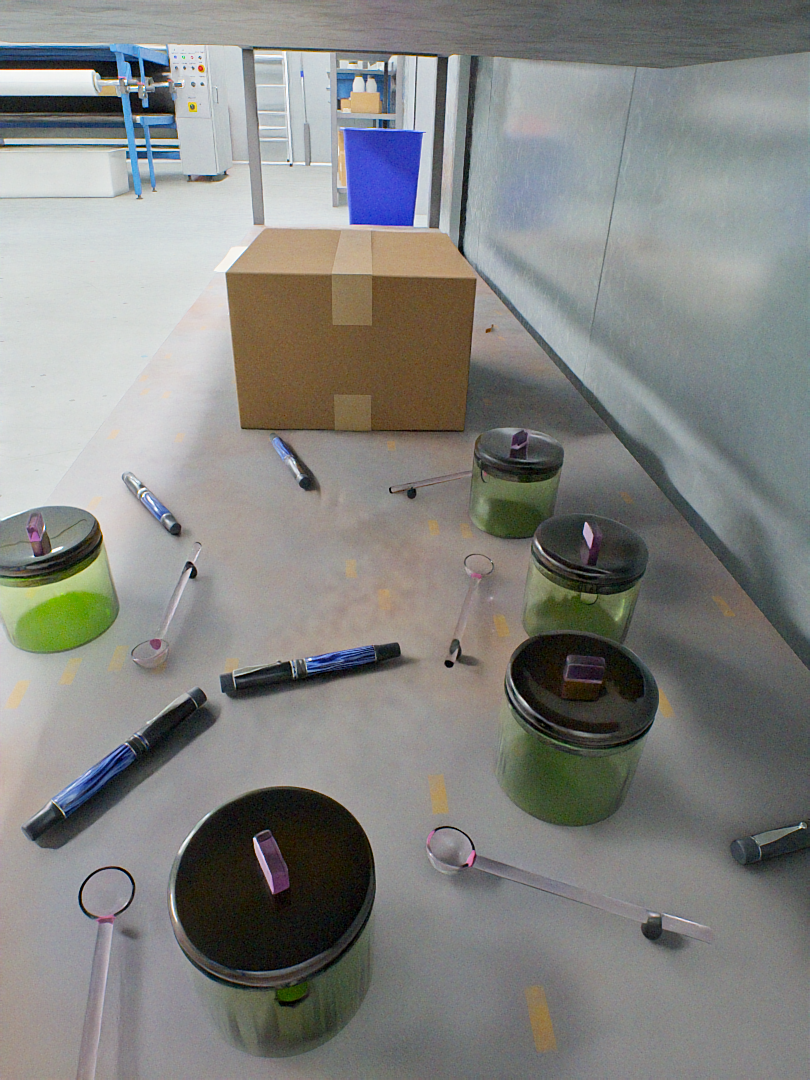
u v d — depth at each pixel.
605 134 1.149
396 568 0.632
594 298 1.225
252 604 0.579
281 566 0.628
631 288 1.065
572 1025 0.314
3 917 0.346
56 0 0.359
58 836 0.388
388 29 0.462
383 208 2.624
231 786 0.423
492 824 0.407
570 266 1.349
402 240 1.012
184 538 0.662
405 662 0.525
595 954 0.343
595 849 0.394
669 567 0.649
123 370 1.601
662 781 0.437
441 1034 0.310
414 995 0.324
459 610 0.582
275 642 0.539
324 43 0.568
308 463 0.810
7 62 5.354
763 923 0.358
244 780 0.427
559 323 1.428
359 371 0.853
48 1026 0.304
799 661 0.540
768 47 0.434
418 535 0.682
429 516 0.715
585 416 0.970
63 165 4.519
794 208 0.668
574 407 0.998
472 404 0.993
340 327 0.822
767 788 0.434
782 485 0.703
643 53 0.526
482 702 0.492
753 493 0.755
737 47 0.447
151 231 3.407
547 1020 0.316
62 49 4.666
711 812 0.418
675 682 0.516
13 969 0.325
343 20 0.425
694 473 0.885
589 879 0.378
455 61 2.296
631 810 0.418
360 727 0.468
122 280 2.427
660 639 0.558
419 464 0.818
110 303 2.140
